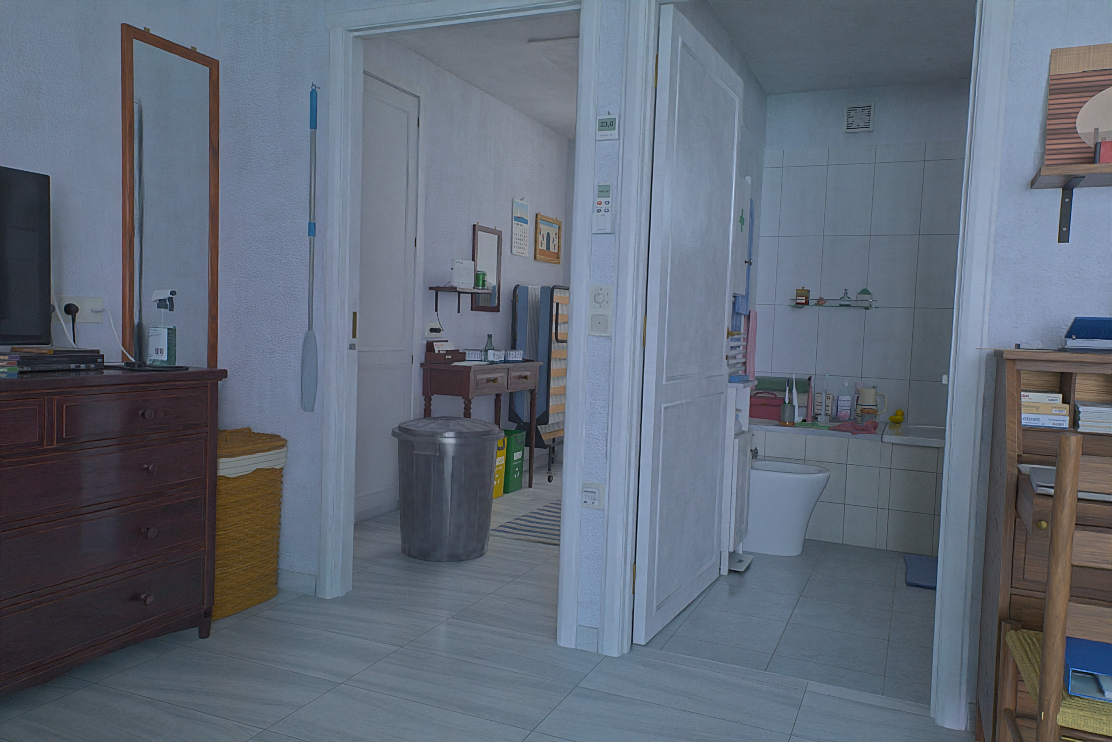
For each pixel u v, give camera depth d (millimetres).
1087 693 1444
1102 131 2069
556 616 3011
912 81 4618
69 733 2097
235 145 3222
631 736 2161
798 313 4930
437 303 4734
